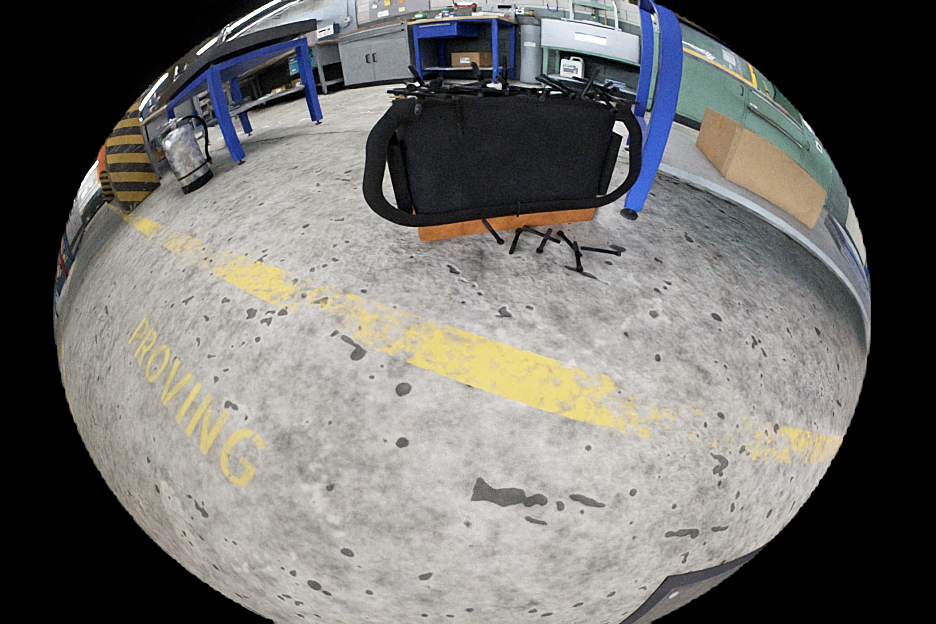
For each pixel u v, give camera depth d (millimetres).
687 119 1476
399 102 307
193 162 837
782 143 956
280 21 1550
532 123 375
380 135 350
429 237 551
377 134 347
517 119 368
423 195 470
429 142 379
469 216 520
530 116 366
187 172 844
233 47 440
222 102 711
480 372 393
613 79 1878
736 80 767
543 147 418
